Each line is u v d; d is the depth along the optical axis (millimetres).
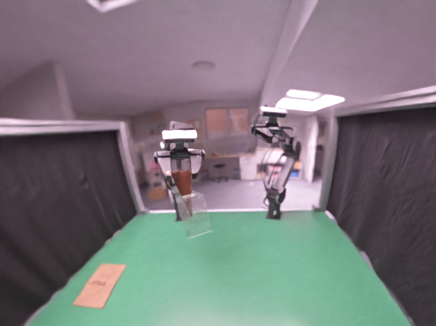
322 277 465
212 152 4169
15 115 772
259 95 3508
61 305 274
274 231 722
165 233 703
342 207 709
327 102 2444
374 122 425
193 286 442
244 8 688
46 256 294
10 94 653
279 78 1445
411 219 313
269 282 463
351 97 1720
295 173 4446
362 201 555
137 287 410
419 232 288
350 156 617
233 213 889
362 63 799
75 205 424
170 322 324
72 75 935
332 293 403
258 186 3959
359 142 533
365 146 505
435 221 242
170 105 3659
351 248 582
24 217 234
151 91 2270
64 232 376
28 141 227
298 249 601
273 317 354
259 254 583
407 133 301
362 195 555
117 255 534
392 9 298
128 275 448
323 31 557
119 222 709
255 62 1681
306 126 4112
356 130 536
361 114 481
